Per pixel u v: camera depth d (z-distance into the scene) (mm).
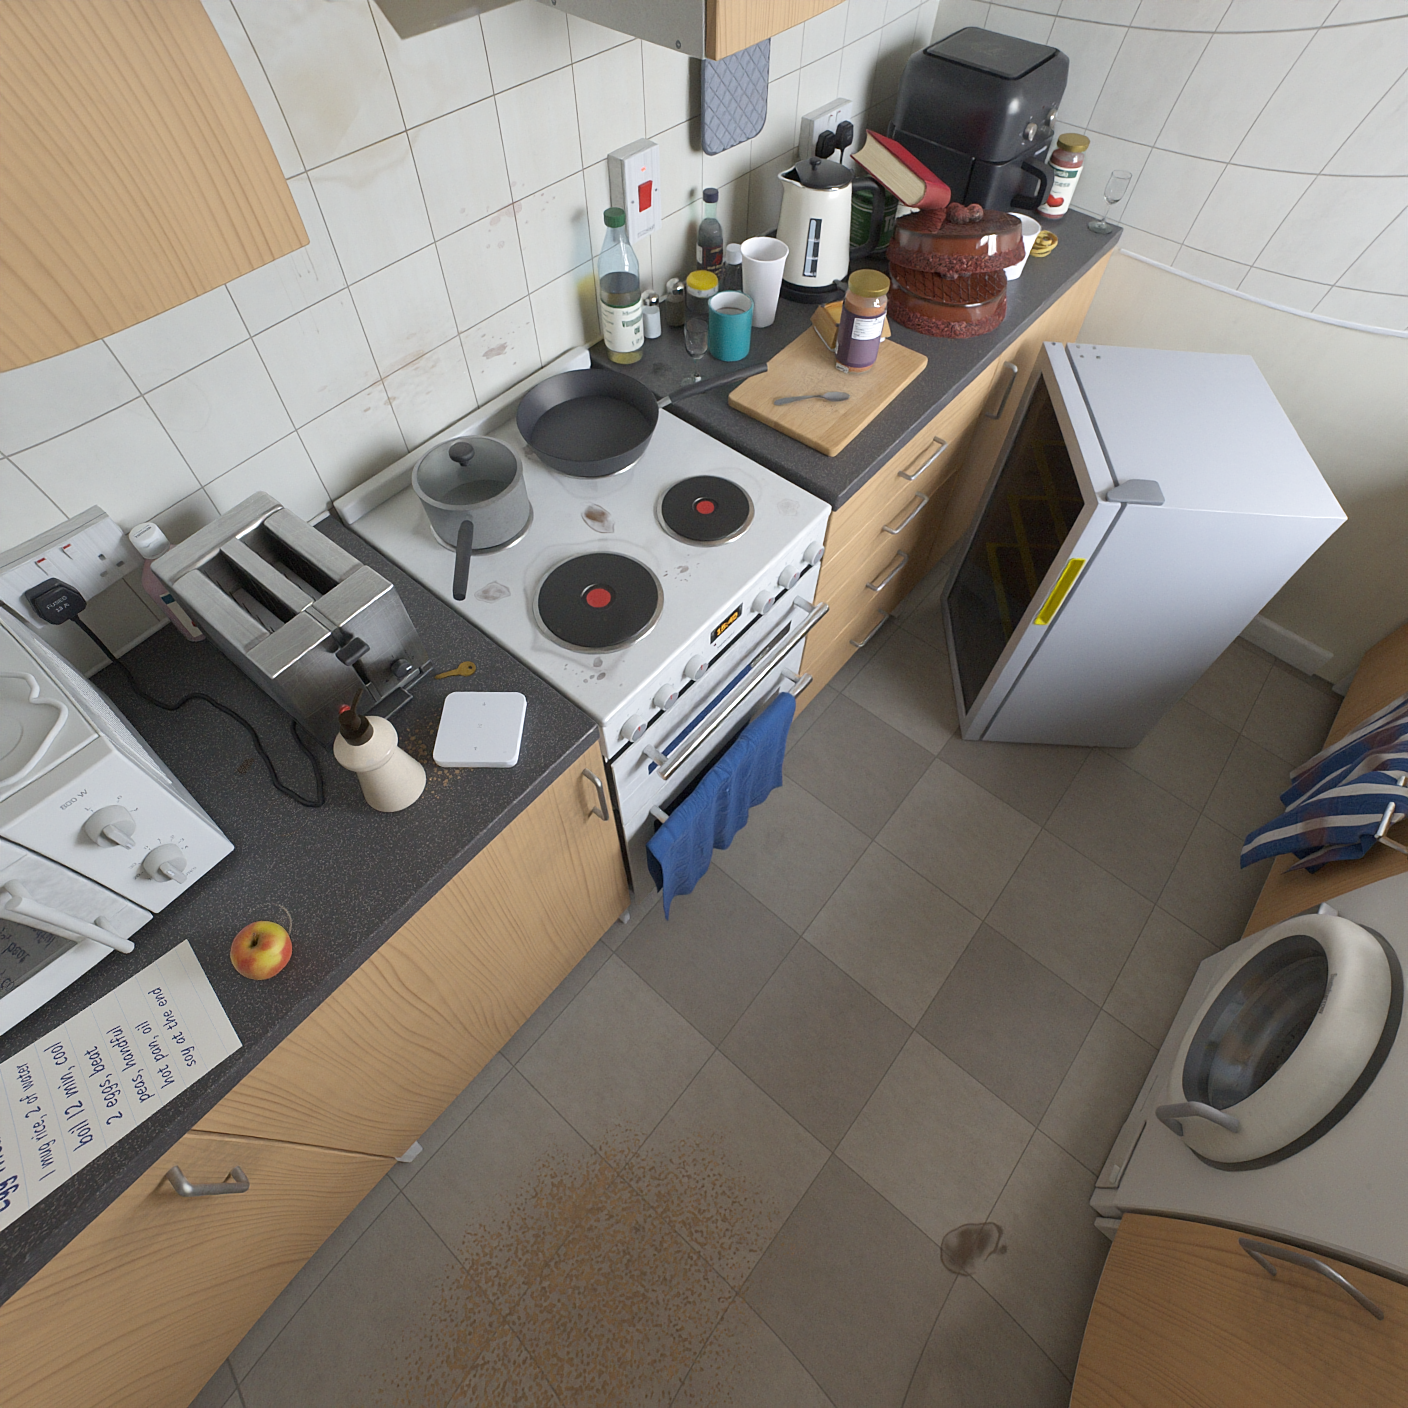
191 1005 843
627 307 1376
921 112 1640
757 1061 1645
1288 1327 994
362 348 1144
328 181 972
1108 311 1954
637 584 1181
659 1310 1409
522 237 1252
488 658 1100
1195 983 1689
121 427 944
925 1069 1637
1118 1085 1615
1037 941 1783
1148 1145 1412
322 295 1051
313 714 941
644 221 1385
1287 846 1516
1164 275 1814
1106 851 1903
